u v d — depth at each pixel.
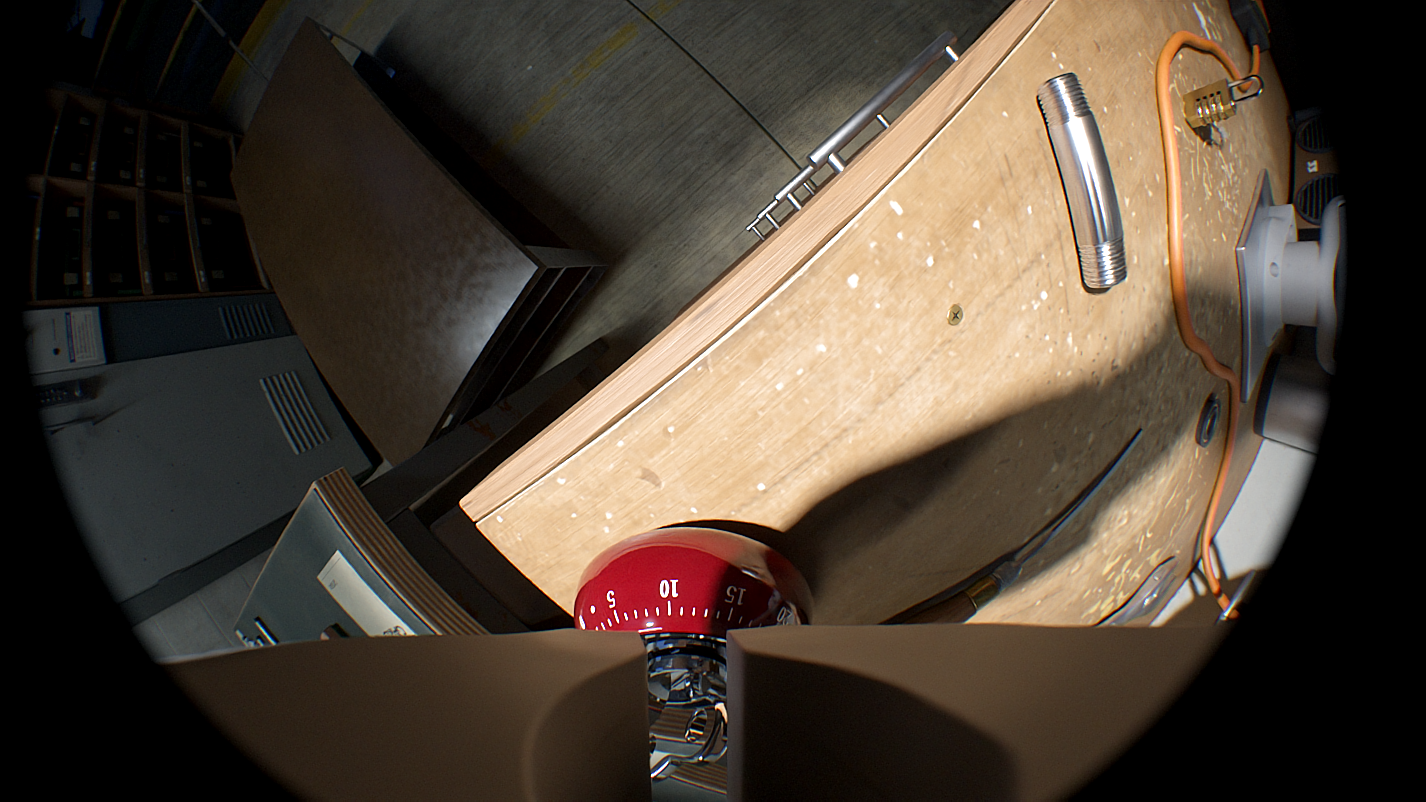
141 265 0.467
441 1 1.120
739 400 0.119
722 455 0.119
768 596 0.087
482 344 0.609
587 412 0.123
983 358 0.111
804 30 1.002
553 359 1.054
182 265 0.689
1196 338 0.086
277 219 0.678
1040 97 0.102
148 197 0.566
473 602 0.242
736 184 1.015
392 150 0.635
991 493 0.109
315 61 0.676
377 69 0.961
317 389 1.026
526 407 0.555
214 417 0.559
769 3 1.012
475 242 0.612
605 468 0.122
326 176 0.657
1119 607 0.087
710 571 0.091
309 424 0.903
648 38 1.042
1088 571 0.097
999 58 0.111
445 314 0.617
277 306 1.056
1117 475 0.099
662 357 0.121
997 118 0.111
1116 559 0.093
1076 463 0.104
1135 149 0.102
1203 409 0.087
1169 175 0.095
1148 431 0.097
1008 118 0.111
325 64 0.670
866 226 0.116
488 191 0.908
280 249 0.675
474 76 1.094
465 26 1.104
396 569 0.195
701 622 0.078
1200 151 0.093
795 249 0.118
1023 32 0.110
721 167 1.019
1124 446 0.099
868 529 0.114
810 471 0.116
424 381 0.621
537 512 0.125
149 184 0.643
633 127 1.042
